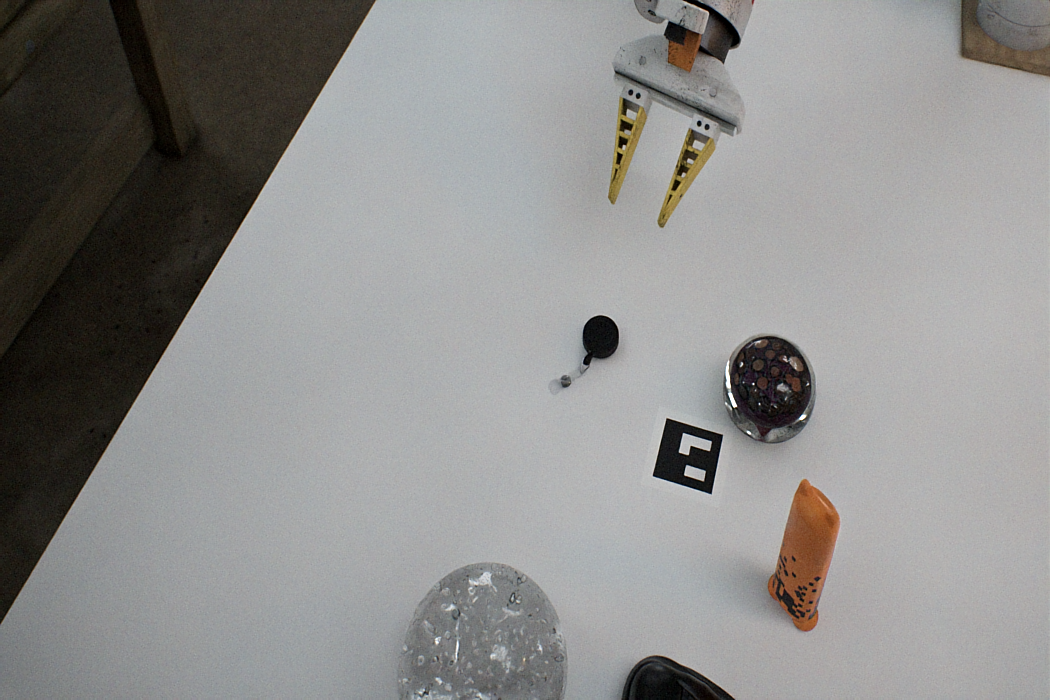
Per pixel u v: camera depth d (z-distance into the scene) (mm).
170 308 2020
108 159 2092
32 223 1944
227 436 794
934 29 1185
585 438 816
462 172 989
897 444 833
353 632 707
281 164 978
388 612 718
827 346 890
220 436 794
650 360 867
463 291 899
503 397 834
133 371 1925
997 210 1008
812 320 906
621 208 974
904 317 916
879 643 729
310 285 891
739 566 758
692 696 658
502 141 1019
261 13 2607
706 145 861
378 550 746
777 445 824
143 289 2044
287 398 819
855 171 1028
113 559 727
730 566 757
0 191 2177
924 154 1051
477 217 954
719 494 793
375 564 739
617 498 785
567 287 910
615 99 1070
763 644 723
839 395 859
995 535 788
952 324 915
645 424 828
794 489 801
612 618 727
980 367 887
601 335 862
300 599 719
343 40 2564
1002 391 873
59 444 1821
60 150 2263
